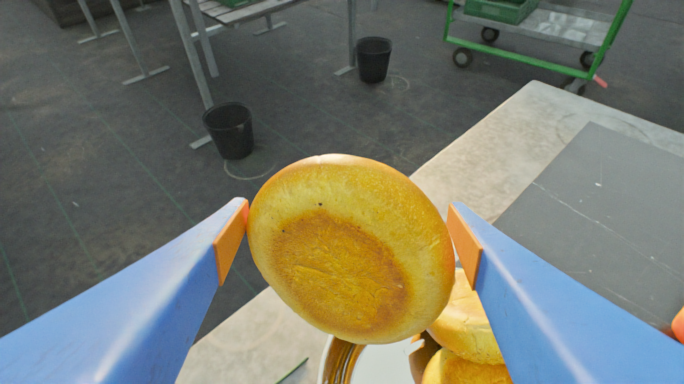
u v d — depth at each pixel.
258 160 1.771
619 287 0.297
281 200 0.115
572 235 0.334
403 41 2.636
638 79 2.188
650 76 2.208
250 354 0.271
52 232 1.495
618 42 2.533
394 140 1.848
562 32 2.023
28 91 2.300
